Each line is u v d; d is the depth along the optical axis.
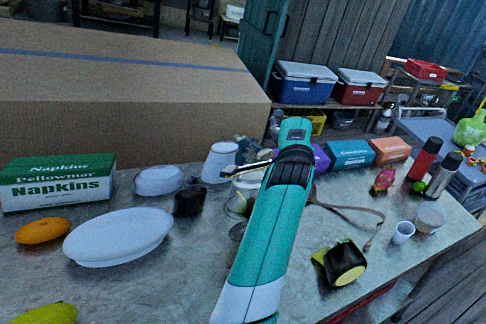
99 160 0.610
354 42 2.556
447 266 1.646
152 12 3.565
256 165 0.516
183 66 1.269
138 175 0.674
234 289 0.374
